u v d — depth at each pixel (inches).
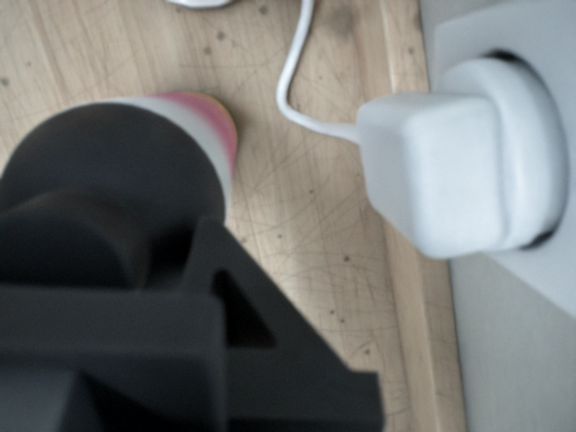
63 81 10.22
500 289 7.62
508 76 3.11
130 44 10.14
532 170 2.97
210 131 5.63
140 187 3.66
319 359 2.76
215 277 3.39
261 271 3.37
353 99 10.89
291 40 10.41
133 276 2.94
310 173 11.28
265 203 11.39
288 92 10.72
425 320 9.99
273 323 2.97
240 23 10.22
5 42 9.91
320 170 11.28
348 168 11.33
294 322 2.99
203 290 3.18
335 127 7.78
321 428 2.51
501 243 3.39
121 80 10.32
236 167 11.08
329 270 12.03
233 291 3.38
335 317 12.42
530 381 7.30
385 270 12.17
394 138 3.27
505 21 3.24
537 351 6.87
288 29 10.34
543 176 2.98
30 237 2.78
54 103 10.33
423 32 8.39
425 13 8.13
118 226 3.01
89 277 2.88
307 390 2.60
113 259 2.86
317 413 2.49
